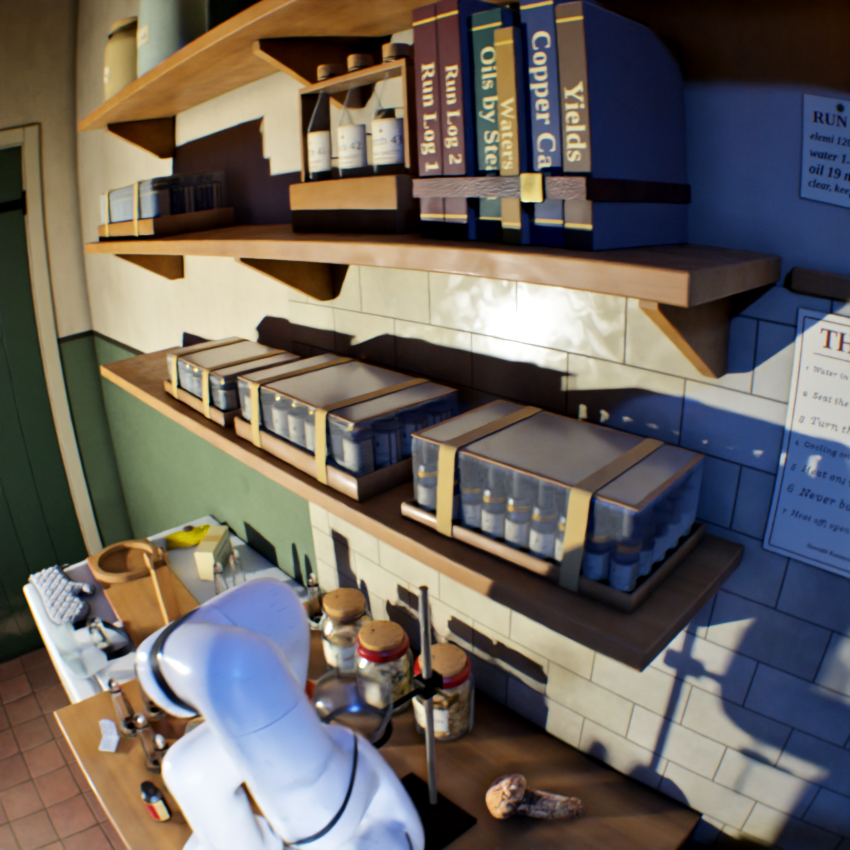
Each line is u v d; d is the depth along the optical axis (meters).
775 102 0.478
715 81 0.515
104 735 0.920
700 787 0.735
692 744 0.734
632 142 0.485
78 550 2.441
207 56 0.791
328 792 0.432
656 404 0.671
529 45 0.460
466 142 0.540
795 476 0.562
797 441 0.553
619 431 0.679
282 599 0.564
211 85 1.025
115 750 0.899
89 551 2.475
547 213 0.503
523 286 0.761
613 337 0.689
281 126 1.044
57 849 1.427
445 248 0.534
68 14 1.813
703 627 0.689
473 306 0.829
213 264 1.357
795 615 0.593
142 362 1.454
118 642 1.219
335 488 0.798
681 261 0.434
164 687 0.458
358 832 0.480
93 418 2.380
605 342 0.698
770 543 0.598
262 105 1.070
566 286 0.458
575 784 0.844
